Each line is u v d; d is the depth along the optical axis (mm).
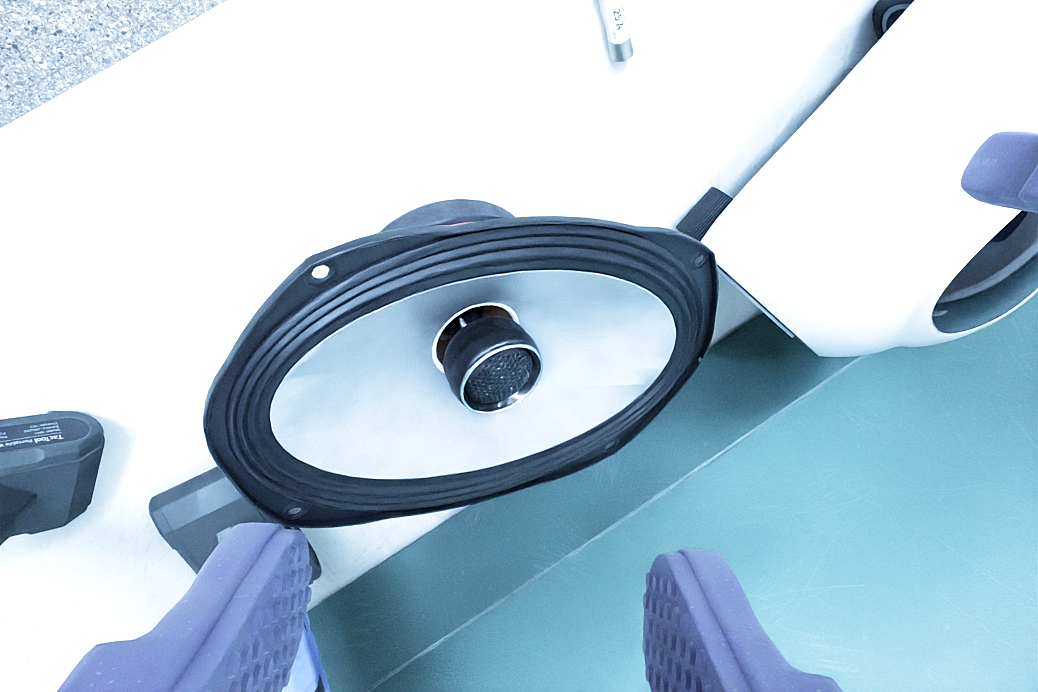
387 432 296
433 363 309
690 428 463
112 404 297
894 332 324
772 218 311
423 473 312
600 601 420
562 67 296
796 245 306
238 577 95
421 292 242
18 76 971
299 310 221
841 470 422
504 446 335
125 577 368
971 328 319
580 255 264
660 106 335
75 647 385
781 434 447
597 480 461
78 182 234
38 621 359
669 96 334
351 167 279
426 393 309
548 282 280
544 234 249
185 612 86
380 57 256
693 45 321
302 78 248
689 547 423
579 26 287
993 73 276
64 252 247
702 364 489
